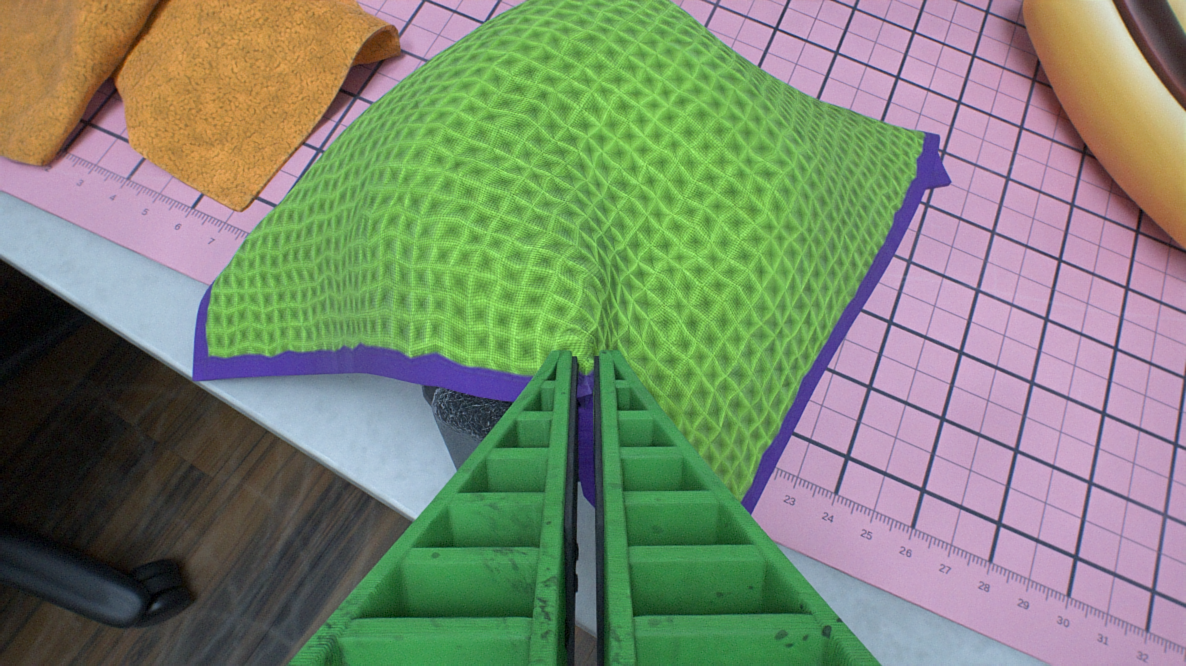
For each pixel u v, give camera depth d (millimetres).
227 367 238
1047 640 235
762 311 195
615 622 81
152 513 918
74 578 792
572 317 159
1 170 264
